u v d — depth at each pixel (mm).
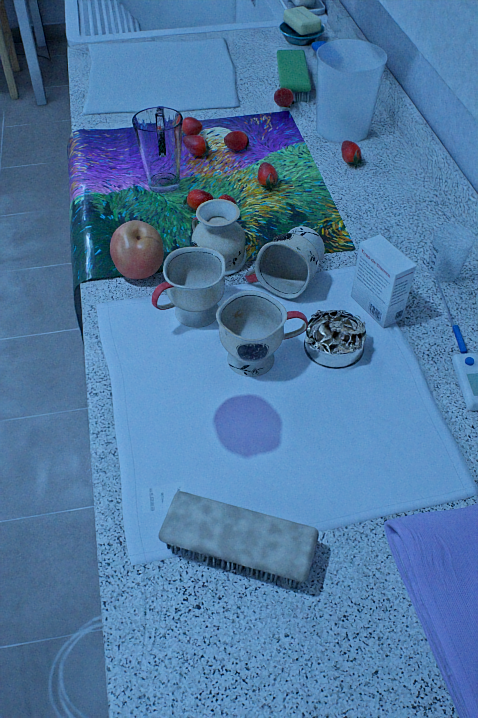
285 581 710
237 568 710
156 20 2065
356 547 735
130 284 1003
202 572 716
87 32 1596
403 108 1238
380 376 889
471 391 853
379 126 1289
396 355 913
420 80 1192
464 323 953
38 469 1842
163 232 1079
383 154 1227
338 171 1191
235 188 1155
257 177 1144
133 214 1107
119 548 733
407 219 1104
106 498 773
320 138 1261
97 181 1161
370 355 913
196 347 922
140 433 830
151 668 653
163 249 1052
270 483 786
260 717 624
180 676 648
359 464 802
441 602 663
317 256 954
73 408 1976
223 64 1439
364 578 712
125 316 959
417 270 1024
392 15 548
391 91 1280
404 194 1149
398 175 1185
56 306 2247
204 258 935
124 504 767
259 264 969
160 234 1076
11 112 3054
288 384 880
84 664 1512
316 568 719
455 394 871
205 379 886
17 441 1901
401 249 1056
